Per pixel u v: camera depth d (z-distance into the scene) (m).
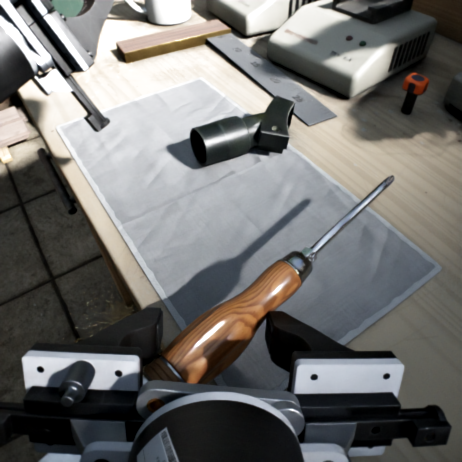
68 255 1.405
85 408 0.131
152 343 0.192
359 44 0.447
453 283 0.289
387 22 0.469
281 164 0.381
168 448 0.096
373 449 0.152
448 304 0.277
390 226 0.327
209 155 0.352
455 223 0.330
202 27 0.576
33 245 1.437
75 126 0.430
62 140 0.415
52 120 0.442
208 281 0.292
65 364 0.136
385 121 0.434
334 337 0.260
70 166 0.386
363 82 0.447
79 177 0.374
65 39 0.247
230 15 0.591
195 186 0.361
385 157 0.390
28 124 1.978
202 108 0.450
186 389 0.122
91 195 0.357
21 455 0.961
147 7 0.611
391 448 0.214
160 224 0.330
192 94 0.472
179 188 0.359
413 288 0.286
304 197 0.351
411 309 0.275
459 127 0.427
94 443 0.117
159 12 0.605
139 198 0.352
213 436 0.097
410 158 0.389
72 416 0.131
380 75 0.466
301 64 0.482
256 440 0.098
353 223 0.329
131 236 0.322
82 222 1.514
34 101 0.472
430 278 0.291
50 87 0.266
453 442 0.214
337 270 0.297
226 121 0.361
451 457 0.209
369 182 0.365
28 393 0.133
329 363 0.142
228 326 0.200
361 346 0.257
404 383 0.239
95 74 0.515
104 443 0.117
